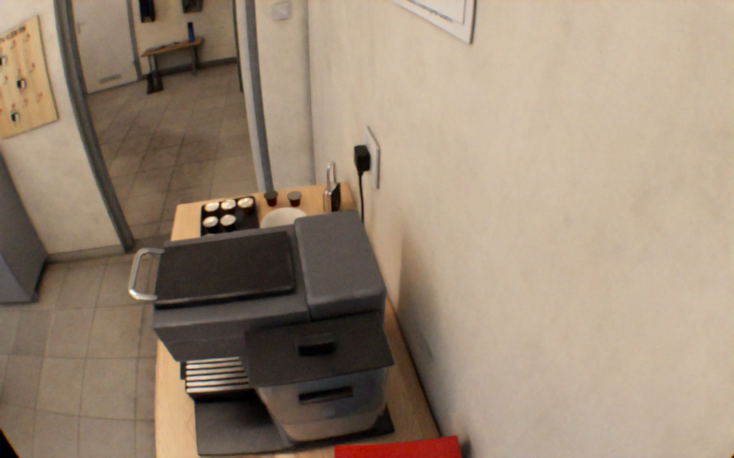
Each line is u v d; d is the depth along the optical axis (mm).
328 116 1253
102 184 1758
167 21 4075
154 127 3278
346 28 800
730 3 83
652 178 154
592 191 201
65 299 1668
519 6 233
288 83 1711
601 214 196
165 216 2285
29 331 1434
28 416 1040
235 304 424
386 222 693
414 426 539
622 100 166
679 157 135
